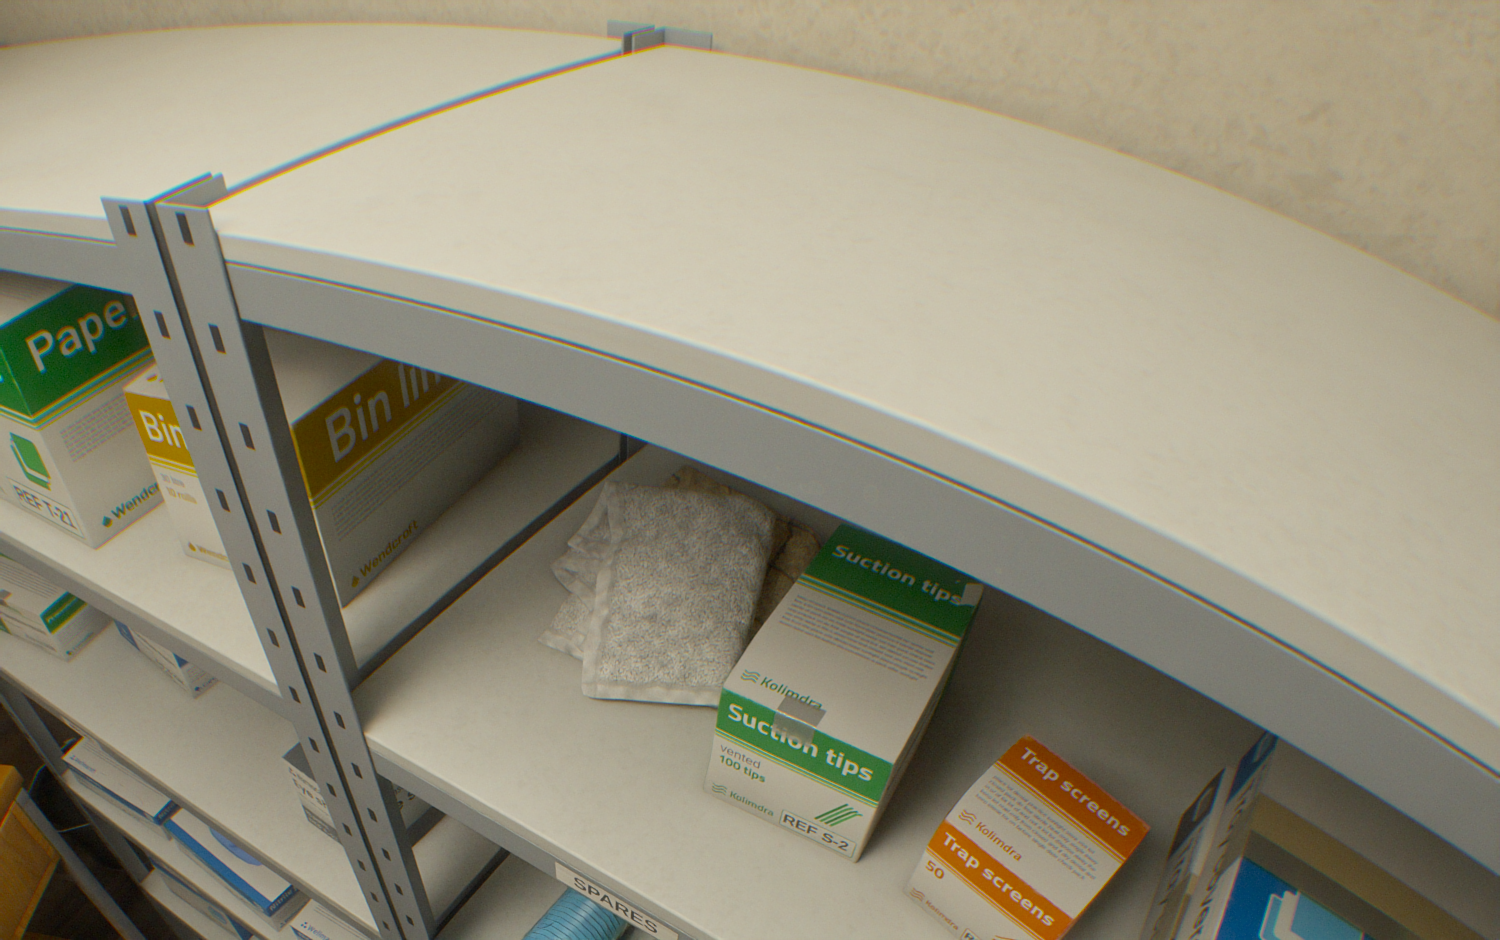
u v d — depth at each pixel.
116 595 0.654
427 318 0.285
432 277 0.269
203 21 0.606
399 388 0.564
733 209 0.293
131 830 1.382
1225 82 0.322
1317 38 0.278
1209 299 0.274
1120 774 0.551
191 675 1.026
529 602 0.628
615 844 0.528
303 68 0.453
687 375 0.248
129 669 1.084
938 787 0.545
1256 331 0.263
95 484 0.646
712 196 0.300
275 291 0.312
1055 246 0.288
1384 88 0.276
